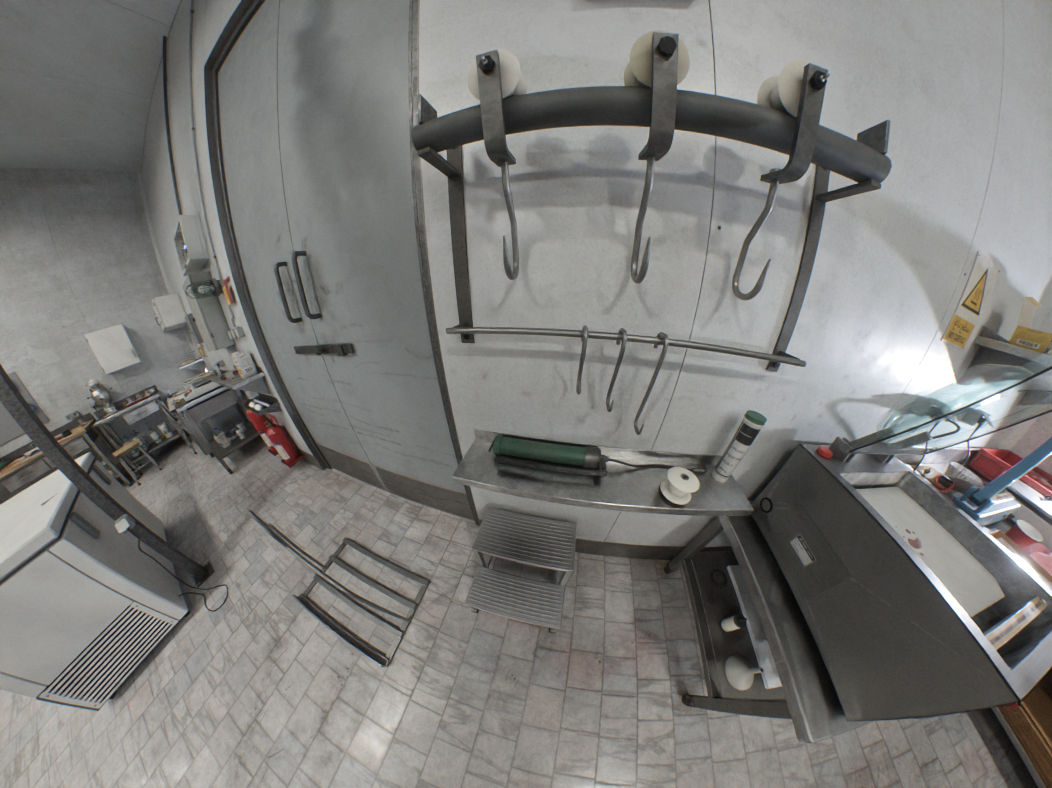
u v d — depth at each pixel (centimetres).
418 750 27.2
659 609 69.8
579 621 71.5
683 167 26.5
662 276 38.6
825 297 26.4
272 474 138.4
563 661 57.4
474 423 72.3
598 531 87.8
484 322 54.3
